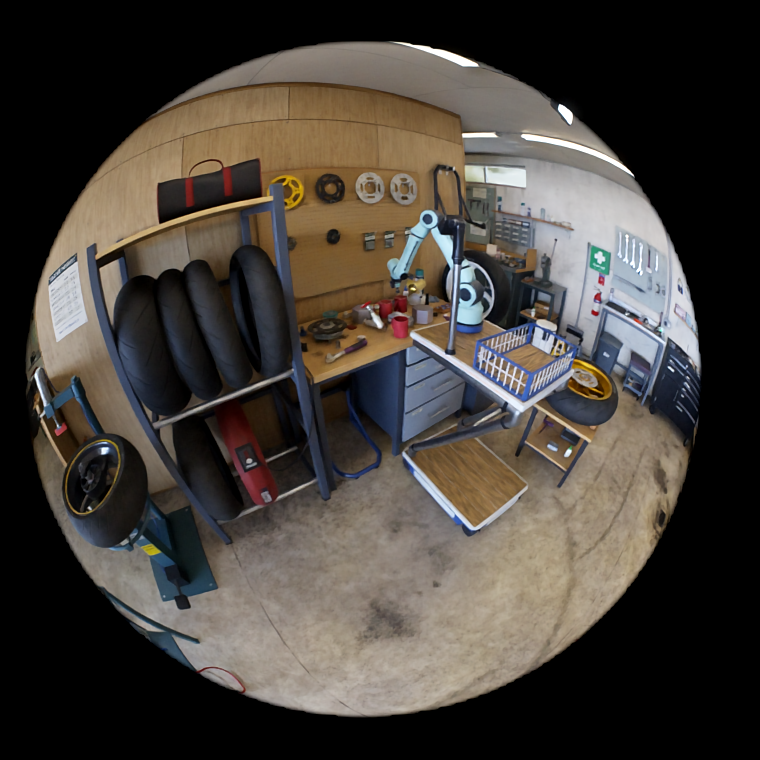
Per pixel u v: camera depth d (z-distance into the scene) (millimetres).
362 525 1593
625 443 1797
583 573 1019
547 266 2893
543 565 1182
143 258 1079
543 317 3168
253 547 1444
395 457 2033
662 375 1754
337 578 1305
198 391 982
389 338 1587
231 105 851
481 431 1170
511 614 975
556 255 3000
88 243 789
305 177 1355
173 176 947
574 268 2842
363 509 1689
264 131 1078
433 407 1994
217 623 966
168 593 1036
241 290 1422
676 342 1659
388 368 1797
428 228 1311
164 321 818
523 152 2362
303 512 1674
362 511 1677
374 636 1000
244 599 1144
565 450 1686
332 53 556
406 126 1467
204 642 814
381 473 1921
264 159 1185
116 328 725
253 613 1076
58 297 757
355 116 1270
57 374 906
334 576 1315
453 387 2056
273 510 1679
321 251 1650
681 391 1462
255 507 1539
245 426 1321
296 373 1230
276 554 1418
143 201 915
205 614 998
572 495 1544
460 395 2144
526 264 3181
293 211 1430
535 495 1620
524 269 3182
